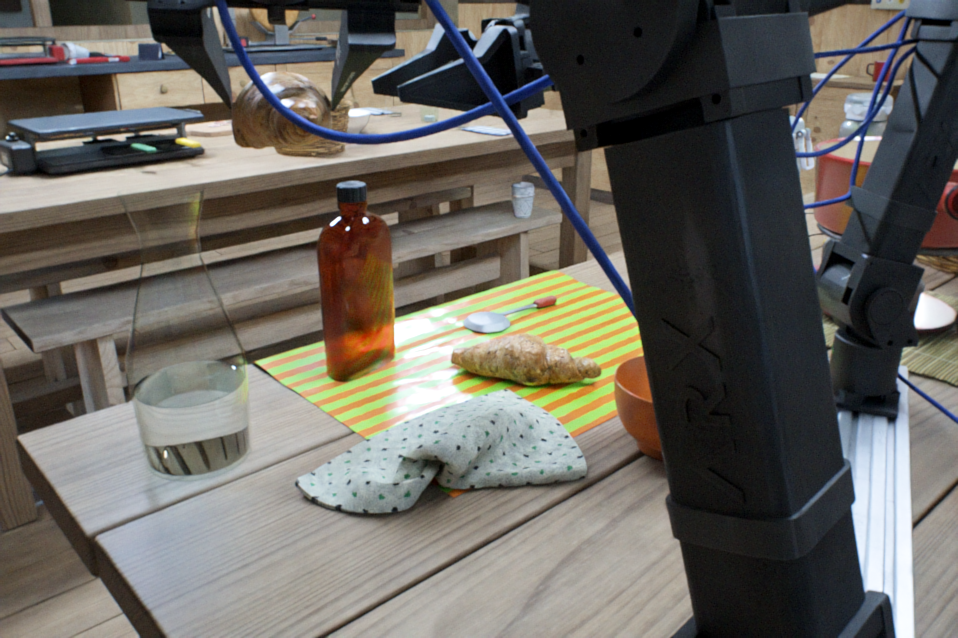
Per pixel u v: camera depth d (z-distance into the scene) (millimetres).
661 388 285
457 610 560
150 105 3787
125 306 1963
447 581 588
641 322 284
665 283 273
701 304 265
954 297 1145
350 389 875
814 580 273
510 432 737
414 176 2396
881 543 579
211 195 1903
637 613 556
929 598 569
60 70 3480
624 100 249
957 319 997
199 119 2127
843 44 4244
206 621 550
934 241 929
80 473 722
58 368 2379
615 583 585
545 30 261
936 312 1036
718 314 261
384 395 862
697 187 255
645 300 280
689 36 235
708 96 242
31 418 2369
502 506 675
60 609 1626
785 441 263
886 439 717
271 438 780
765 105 254
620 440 775
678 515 292
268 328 2302
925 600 567
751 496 270
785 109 272
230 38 399
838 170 965
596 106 269
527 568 601
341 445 767
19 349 2838
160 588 581
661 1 229
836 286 737
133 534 640
